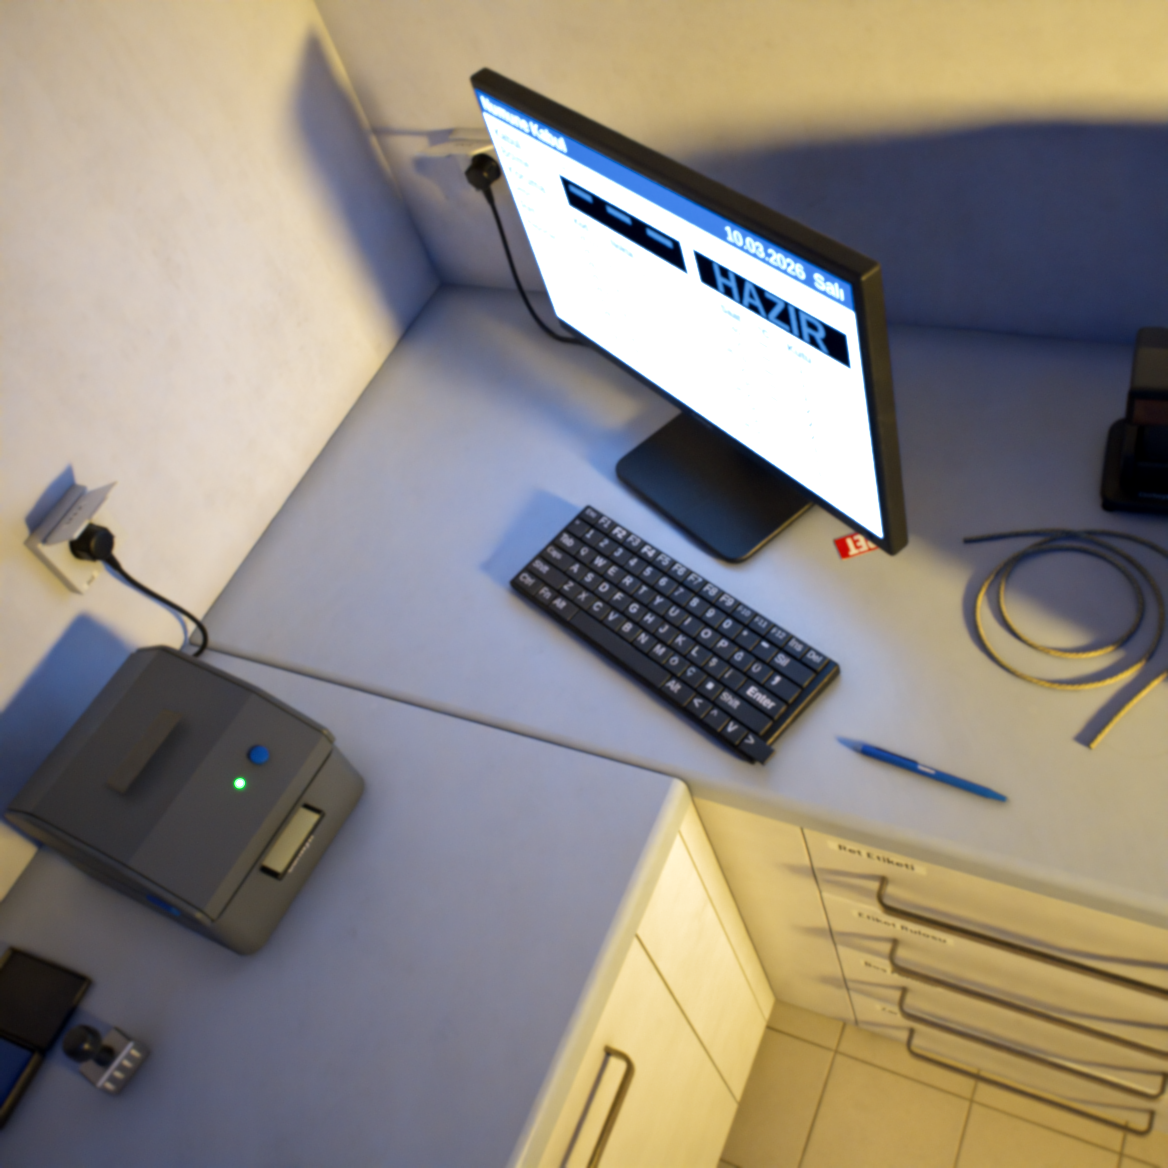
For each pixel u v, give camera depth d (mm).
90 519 1144
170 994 1133
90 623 1287
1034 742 1067
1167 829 991
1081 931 1128
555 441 1460
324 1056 1057
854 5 1146
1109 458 1214
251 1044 1082
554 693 1232
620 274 1206
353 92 1497
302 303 1483
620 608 1252
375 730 1261
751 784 1112
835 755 1108
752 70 1246
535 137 1163
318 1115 1027
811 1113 1762
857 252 890
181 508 1370
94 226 1204
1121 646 1102
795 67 1223
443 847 1155
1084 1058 1394
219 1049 1087
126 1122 1067
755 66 1241
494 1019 1038
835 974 1521
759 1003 1646
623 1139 1263
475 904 1109
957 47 1137
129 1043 1074
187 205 1301
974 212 1272
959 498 1252
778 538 1281
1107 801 1018
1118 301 1286
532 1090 993
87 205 1193
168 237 1287
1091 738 1055
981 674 1121
